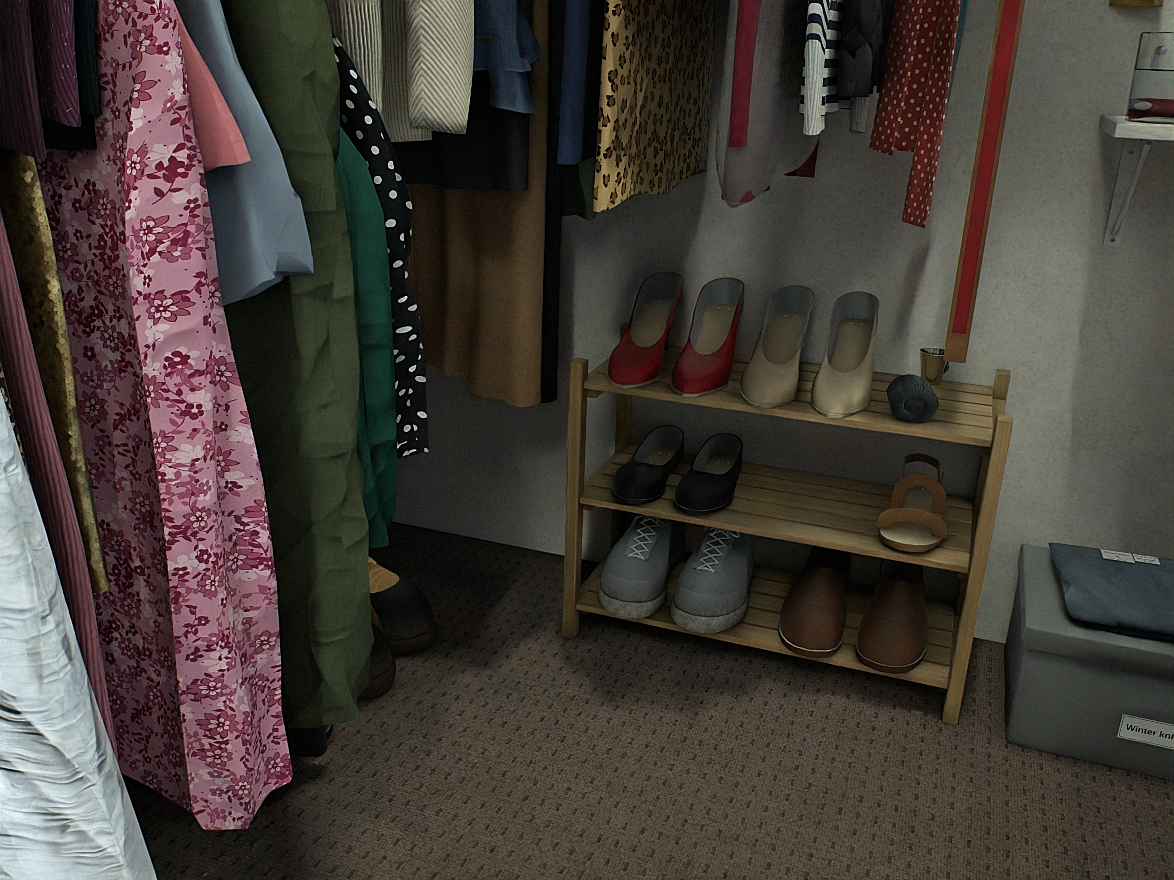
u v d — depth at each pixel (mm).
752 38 1156
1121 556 1671
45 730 686
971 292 1398
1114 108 1545
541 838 1367
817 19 1123
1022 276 1662
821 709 1657
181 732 1004
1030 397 1716
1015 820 1431
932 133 1287
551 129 1638
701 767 1513
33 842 704
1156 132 1339
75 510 877
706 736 1582
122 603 990
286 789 1421
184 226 816
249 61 946
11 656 668
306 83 954
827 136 1695
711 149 1764
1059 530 1768
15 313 778
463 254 1686
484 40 1444
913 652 1634
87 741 706
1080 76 1547
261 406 1071
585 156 1318
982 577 1540
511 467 2099
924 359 1699
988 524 1512
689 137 1584
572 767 1503
